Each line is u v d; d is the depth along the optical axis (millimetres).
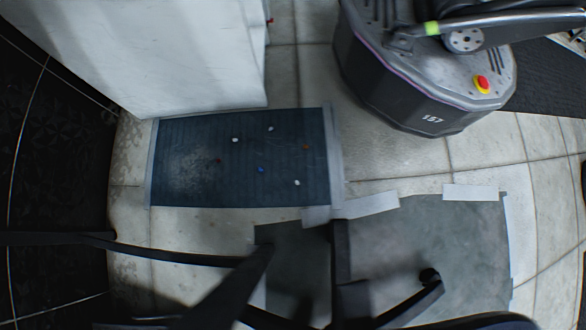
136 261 490
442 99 339
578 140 556
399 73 356
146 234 512
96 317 364
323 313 456
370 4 391
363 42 387
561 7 127
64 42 238
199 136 583
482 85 326
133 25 264
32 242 225
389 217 518
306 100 609
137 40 298
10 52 189
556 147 551
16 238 189
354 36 399
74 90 405
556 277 402
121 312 426
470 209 511
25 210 244
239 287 194
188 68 404
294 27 689
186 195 540
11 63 198
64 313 268
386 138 575
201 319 118
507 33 239
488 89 333
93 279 406
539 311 374
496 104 328
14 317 136
